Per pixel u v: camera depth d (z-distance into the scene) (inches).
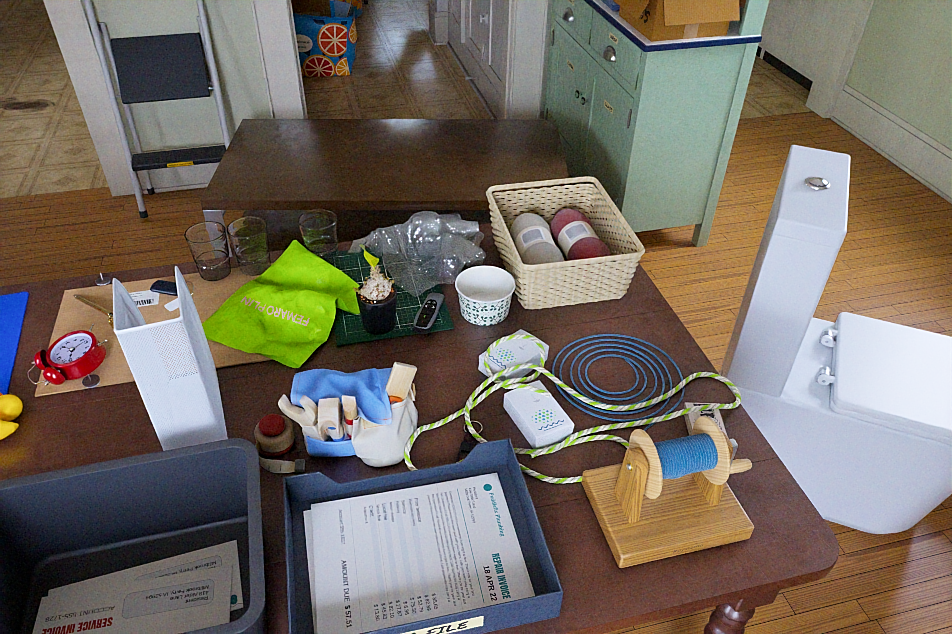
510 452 43.17
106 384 49.52
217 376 50.45
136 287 57.69
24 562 38.08
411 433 44.60
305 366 51.29
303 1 164.48
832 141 144.54
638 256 54.22
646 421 47.17
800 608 69.48
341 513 41.61
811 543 40.80
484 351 52.65
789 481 44.05
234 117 123.23
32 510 37.27
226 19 113.37
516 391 47.75
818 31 152.92
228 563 39.21
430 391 49.54
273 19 114.29
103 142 119.78
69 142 141.16
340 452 44.25
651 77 94.97
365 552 39.72
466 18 162.04
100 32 110.24
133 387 49.56
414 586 38.22
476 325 54.85
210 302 56.34
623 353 52.63
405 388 43.09
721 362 95.47
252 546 33.66
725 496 41.55
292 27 117.79
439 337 53.77
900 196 128.46
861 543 74.96
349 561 39.29
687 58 94.69
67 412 47.77
